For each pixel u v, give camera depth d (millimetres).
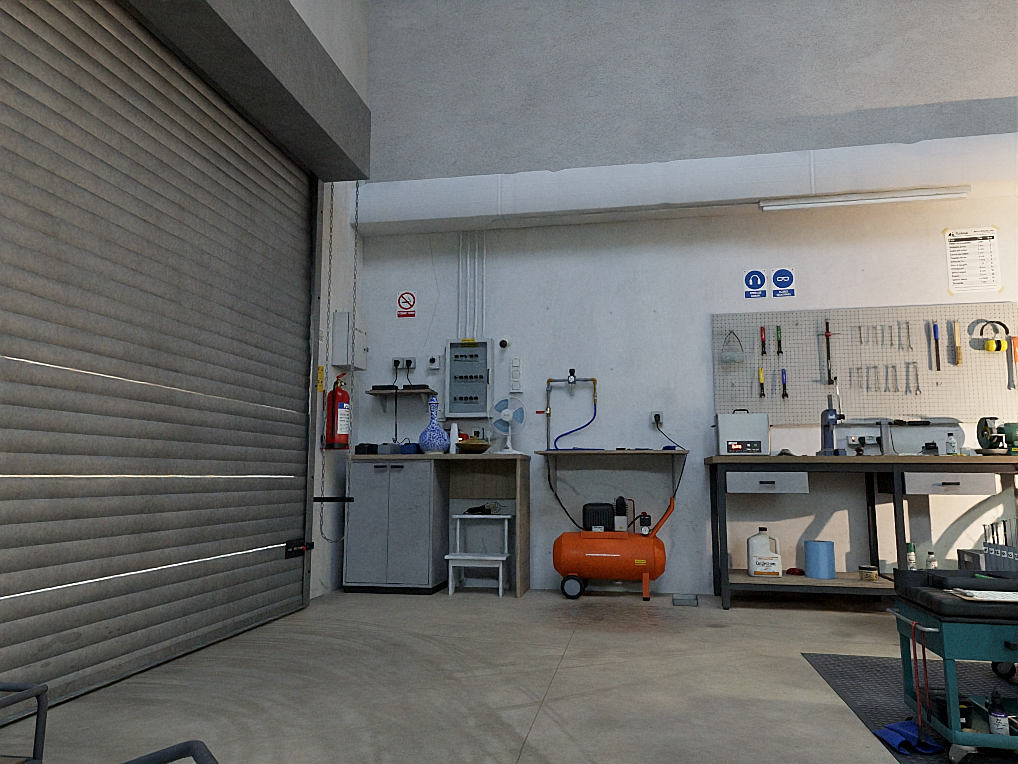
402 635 3507
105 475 2764
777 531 4761
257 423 3831
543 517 5041
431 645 3299
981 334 4619
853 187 4677
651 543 4534
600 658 3070
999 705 1934
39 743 1353
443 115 5543
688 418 4948
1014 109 4822
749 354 4904
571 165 5314
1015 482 4554
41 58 2562
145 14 2981
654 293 5092
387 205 5231
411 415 5300
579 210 4994
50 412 2515
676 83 5248
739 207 4936
